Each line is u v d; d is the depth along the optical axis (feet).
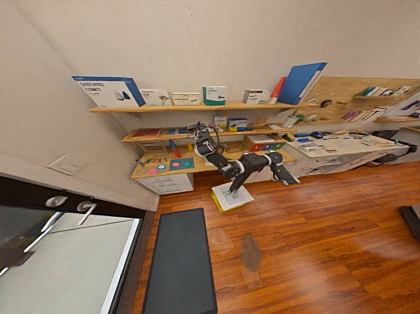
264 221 3.992
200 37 1.890
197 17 1.704
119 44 1.813
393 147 3.908
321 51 2.339
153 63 2.080
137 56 1.966
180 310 2.411
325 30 2.065
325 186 5.383
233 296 2.586
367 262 3.105
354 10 1.904
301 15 1.857
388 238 3.595
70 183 1.624
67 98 1.807
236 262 3.075
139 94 2.294
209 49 2.037
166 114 3.017
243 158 1.796
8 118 1.194
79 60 1.896
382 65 2.803
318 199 4.775
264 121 3.353
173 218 4.030
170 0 1.543
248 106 2.426
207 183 5.458
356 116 3.956
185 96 2.249
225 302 2.514
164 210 4.291
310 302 2.527
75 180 1.695
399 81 3.234
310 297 2.586
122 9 1.544
